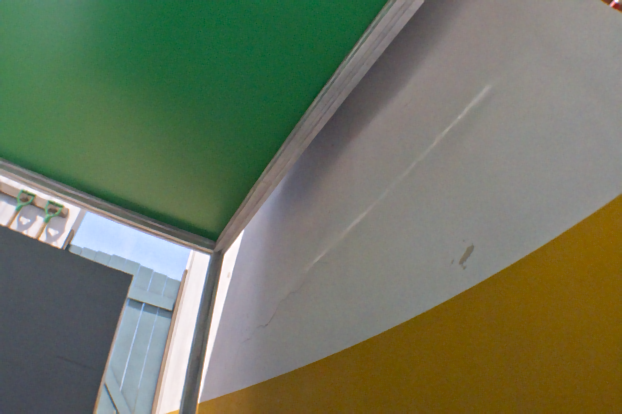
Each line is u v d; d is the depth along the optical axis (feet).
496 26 1.345
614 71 0.784
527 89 1.100
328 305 1.884
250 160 2.348
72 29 1.614
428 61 1.799
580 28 0.925
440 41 1.745
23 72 1.803
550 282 0.816
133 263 7.986
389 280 1.489
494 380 0.852
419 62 1.887
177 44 1.714
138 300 7.466
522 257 0.930
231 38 1.691
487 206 1.128
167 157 2.353
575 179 0.839
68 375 1.086
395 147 1.834
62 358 1.109
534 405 0.713
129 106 2.025
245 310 3.219
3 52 1.683
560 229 0.840
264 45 1.719
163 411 5.742
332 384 1.558
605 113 0.791
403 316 1.319
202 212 2.807
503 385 0.820
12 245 1.222
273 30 1.653
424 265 1.322
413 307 1.288
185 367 5.053
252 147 2.259
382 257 1.599
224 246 3.017
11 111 2.035
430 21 1.913
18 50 1.683
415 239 1.430
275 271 2.848
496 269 1.004
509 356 0.843
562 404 0.650
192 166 2.412
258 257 3.434
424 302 1.245
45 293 1.205
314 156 2.977
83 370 1.128
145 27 1.633
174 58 1.778
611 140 0.758
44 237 7.008
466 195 1.241
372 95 2.330
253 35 1.677
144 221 2.874
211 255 3.088
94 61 1.776
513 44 1.220
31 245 1.271
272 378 2.164
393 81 2.111
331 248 2.101
